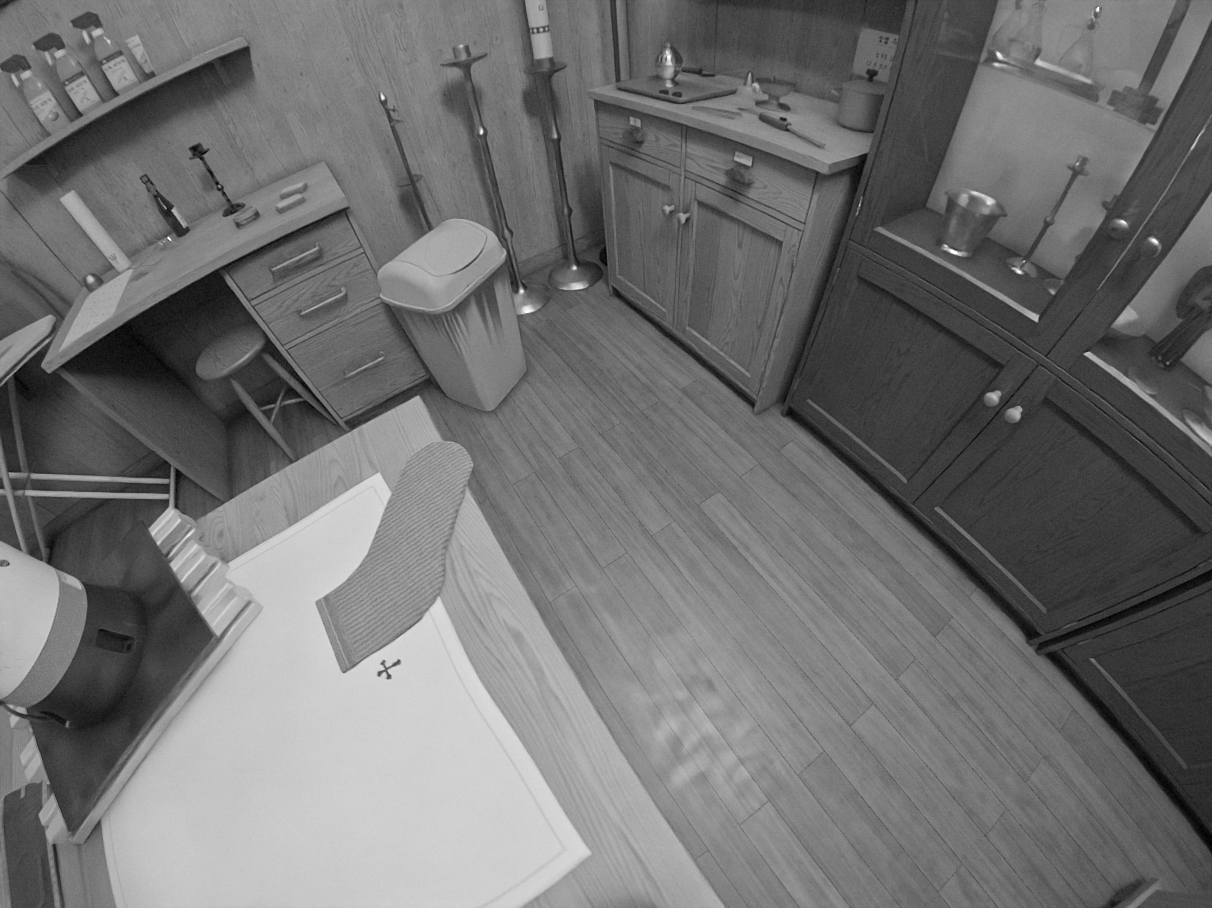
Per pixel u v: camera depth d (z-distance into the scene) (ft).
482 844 0.955
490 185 6.067
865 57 3.239
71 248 3.502
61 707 0.899
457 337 4.518
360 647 1.256
